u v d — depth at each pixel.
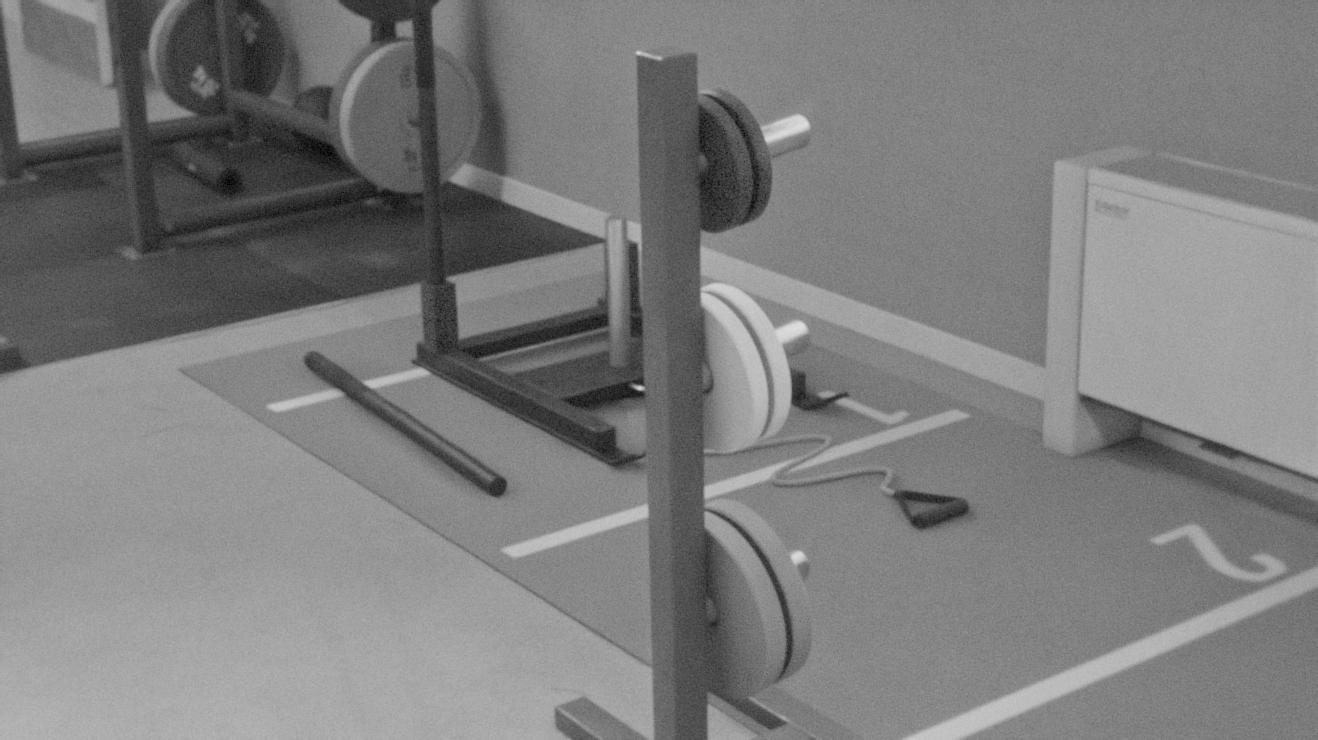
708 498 4.145
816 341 5.059
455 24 6.407
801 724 3.212
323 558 3.928
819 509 4.081
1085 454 4.320
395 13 6.071
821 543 3.929
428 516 4.092
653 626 2.987
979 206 4.686
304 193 6.142
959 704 3.332
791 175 5.215
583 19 5.826
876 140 4.924
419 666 3.507
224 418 4.649
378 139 6.082
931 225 4.830
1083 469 4.244
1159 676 3.406
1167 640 3.524
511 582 3.810
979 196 4.679
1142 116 4.241
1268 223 3.772
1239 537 3.914
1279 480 4.140
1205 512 4.027
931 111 4.748
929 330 4.898
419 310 5.363
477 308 5.352
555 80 6.012
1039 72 4.448
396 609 3.715
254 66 7.220
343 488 4.250
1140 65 4.217
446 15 6.440
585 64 5.867
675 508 2.886
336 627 3.652
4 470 4.385
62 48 8.468
